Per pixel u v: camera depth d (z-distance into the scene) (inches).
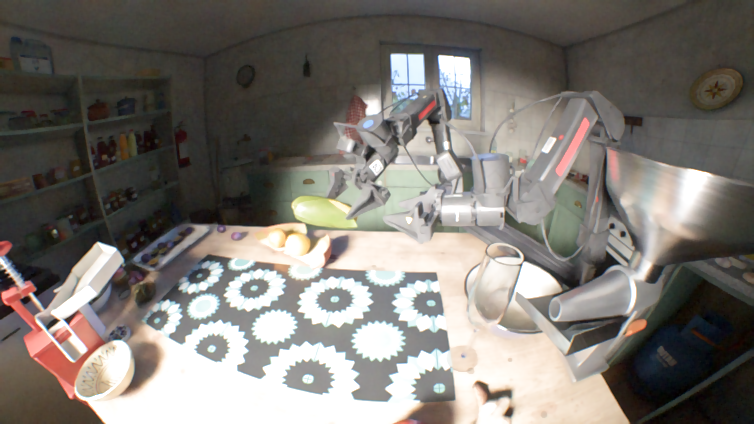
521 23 51.55
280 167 71.04
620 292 6.20
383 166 20.75
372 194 19.26
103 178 38.85
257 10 49.48
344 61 75.77
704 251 2.59
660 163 3.64
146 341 11.56
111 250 11.13
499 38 63.15
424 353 13.94
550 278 15.72
